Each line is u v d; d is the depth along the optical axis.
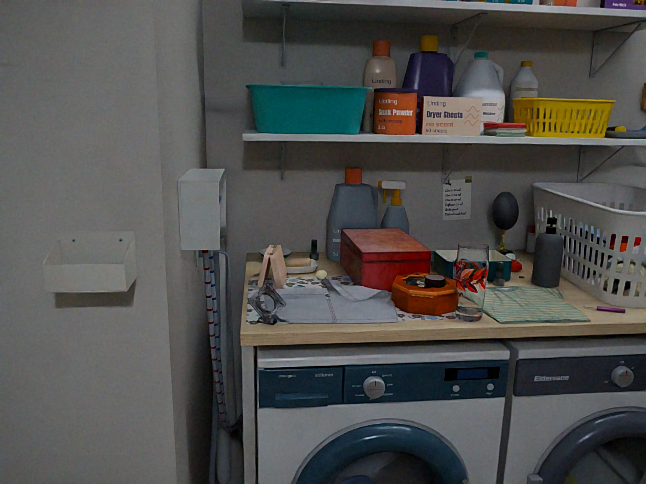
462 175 1.908
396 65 1.797
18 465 1.062
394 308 1.364
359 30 1.759
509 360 1.369
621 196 1.865
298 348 1.306
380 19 1.707
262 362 1.248
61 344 1.016
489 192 1.933
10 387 1.024
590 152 1.941
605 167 1.960
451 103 1.611
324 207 1.880
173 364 1.084
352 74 1.788
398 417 1.324
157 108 0.939
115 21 0.901
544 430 1.380
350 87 1.501
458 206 1.931
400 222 1.809
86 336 1.018
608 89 1.895
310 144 1.825
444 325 1.277
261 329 1.235
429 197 1.913
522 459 1.393
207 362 1.770
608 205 1.876
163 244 0.994
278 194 1.852
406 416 1.326
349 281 1.586
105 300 1.006
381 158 1.862
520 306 1.394
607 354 1.345
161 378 1.053
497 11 1.526
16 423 1.042
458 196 1.922
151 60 0.921
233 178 1.823
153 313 1.022
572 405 1.372
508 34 1.814
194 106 1.474
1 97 0.908
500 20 1.677
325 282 1.531
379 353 1.288
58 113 0.924
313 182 1.856
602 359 1.347
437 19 1.684
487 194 1.934
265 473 1.319
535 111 1.617
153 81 0.929
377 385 1.270
